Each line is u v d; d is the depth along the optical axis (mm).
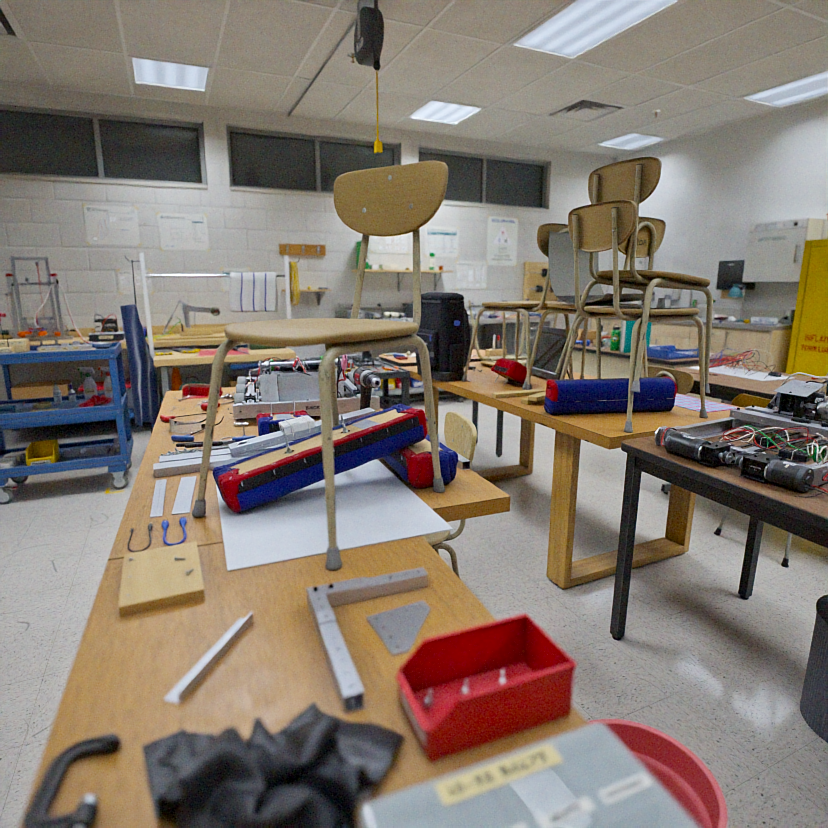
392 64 4062
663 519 2938
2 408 3050
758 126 5261
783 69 4065
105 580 945
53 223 4634
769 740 1485
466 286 6433
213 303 5314
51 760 578
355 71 4193
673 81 4358
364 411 1743
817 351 4563
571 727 628
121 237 4866
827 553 2544
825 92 4521
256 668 728
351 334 999
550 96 4745
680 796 1106
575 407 2136
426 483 1373
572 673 632
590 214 1927
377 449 1356
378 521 1183
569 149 6593
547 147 6480
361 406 1897
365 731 607
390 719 641
